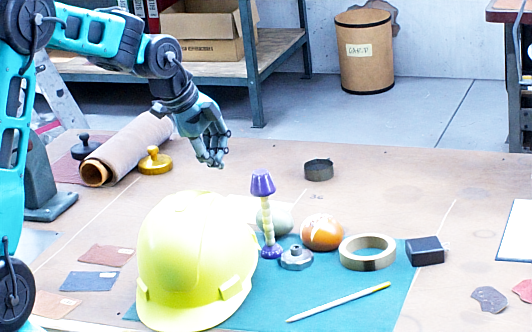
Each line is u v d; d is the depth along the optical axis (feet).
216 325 5.722
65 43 4.950
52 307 6.063
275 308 5.821
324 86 17.338
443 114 15.701
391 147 7.684
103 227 6.975
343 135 15.356
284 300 5.889
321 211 6.859
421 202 6.823
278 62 16.426
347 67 16.704
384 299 5.784
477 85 16.676
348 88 16.870
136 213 7.119
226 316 5.736
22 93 14.284
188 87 5.678
